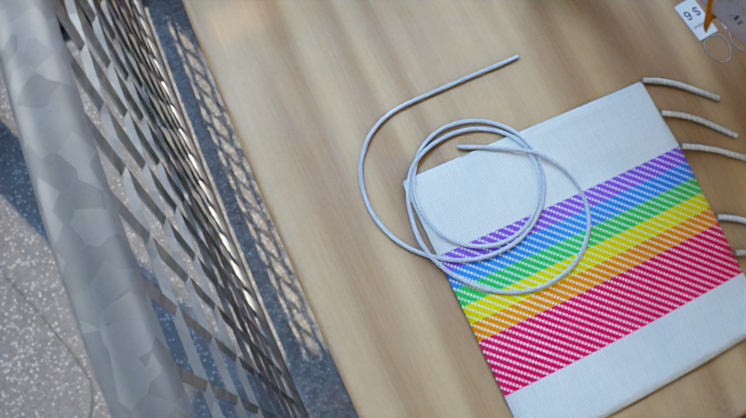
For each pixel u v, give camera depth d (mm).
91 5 707
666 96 807
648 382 724
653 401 721
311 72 809
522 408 718
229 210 1551
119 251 338
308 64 812
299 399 1311
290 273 1518
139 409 312
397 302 747
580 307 744
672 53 821
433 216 766
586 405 718
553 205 771
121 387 316
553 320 741
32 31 361
